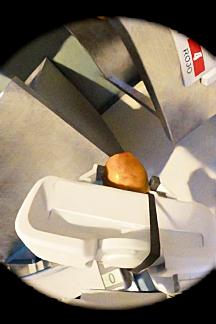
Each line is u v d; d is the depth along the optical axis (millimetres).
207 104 351
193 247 102
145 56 209
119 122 955
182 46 204
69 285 621
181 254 96
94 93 1070
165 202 137
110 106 1109
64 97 375
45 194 119
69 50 790
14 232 452
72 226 104
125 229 110
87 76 956
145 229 113
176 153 624
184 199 522
